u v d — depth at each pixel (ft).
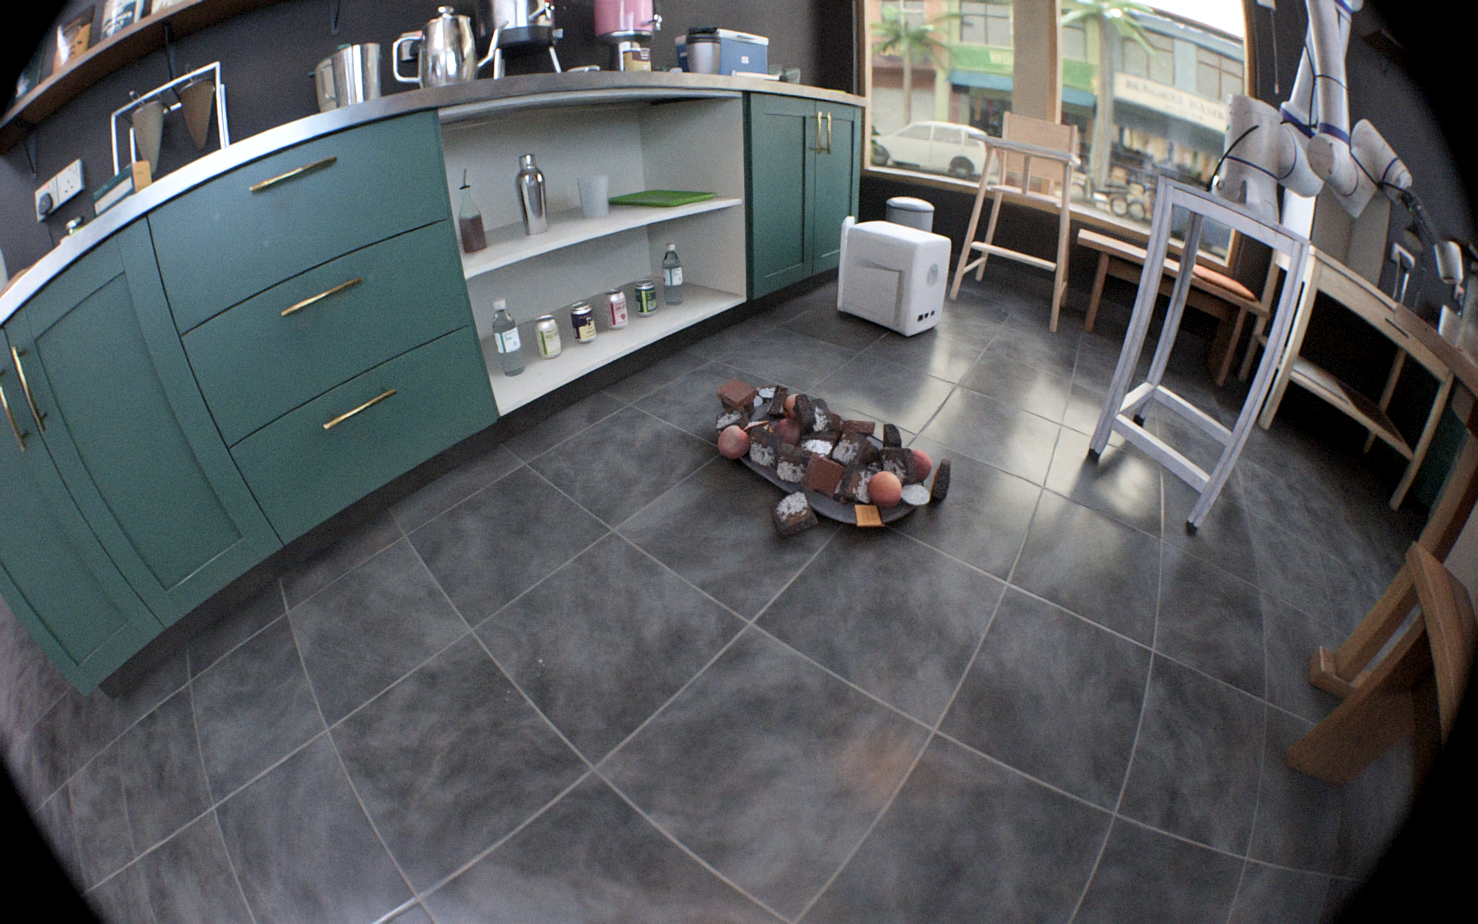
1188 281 3.094
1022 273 7.261
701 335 5.621
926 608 2.592
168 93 1.391
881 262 5.359
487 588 2.792
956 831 1.539
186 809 1.031
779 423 3.712
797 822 1.686
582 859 1.535
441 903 1.235
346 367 2.618
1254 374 4.788
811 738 2.026
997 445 3.825
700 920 1.324
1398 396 2.271
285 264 2.051
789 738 2.034
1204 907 0.679
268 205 1.814
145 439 1.542
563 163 4.911
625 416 4.359
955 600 2.614
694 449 3.926
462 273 3.112
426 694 2.149
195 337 1.699
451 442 3.459
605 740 2.035
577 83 2.963
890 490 3.029
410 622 2.534
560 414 4.431
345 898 1.093
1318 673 1.273
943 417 4.197
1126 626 2.240
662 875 1.496
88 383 1.100
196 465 1.895
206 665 1.922
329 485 2.740
